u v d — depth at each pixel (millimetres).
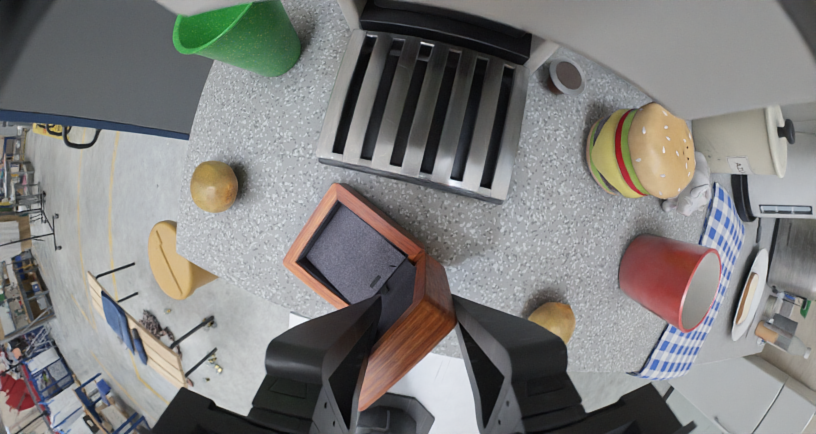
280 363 61
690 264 127
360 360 101
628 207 210
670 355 228
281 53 164
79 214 1158
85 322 1382
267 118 204
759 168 103
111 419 1102
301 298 226
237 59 134
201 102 200
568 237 215
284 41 155
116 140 1064
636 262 191
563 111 200
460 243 217
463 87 156
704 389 833
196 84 446
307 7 187
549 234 215
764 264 199
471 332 99
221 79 197
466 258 218
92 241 1190
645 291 173
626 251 211
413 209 213
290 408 51
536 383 59
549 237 215
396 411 448
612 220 212
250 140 206
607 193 209
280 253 220
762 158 93
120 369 1428
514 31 138
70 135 1031
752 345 256
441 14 141
